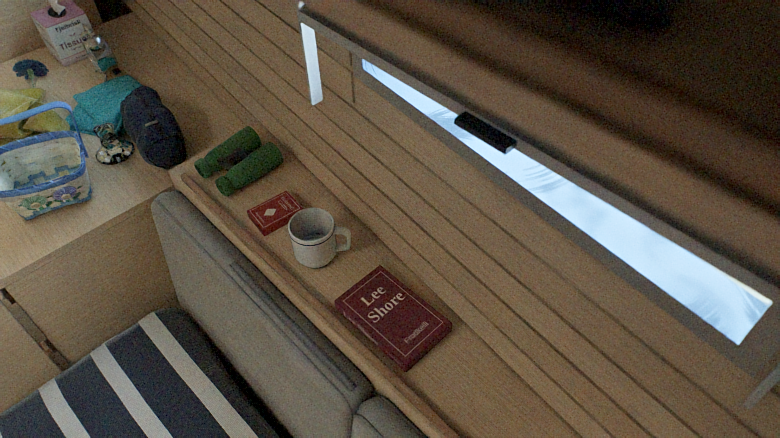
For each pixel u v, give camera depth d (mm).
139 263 1399
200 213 1248
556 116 220
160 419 1212
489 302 904
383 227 1094
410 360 941
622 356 705
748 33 249
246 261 1158
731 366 583
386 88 853
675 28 252
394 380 925
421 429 926
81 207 1302
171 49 1728
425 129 821
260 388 1264
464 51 244
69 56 1671
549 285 757
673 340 632
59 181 1204
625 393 735
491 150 751
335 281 1078
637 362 688
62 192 1230
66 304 1315
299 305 1073
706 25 254
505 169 726
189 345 1326
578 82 211
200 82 1614
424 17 252
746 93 221
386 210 1048
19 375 1306
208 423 1200
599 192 555
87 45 1539
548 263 746
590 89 208
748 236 187
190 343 1332
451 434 865
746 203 183
